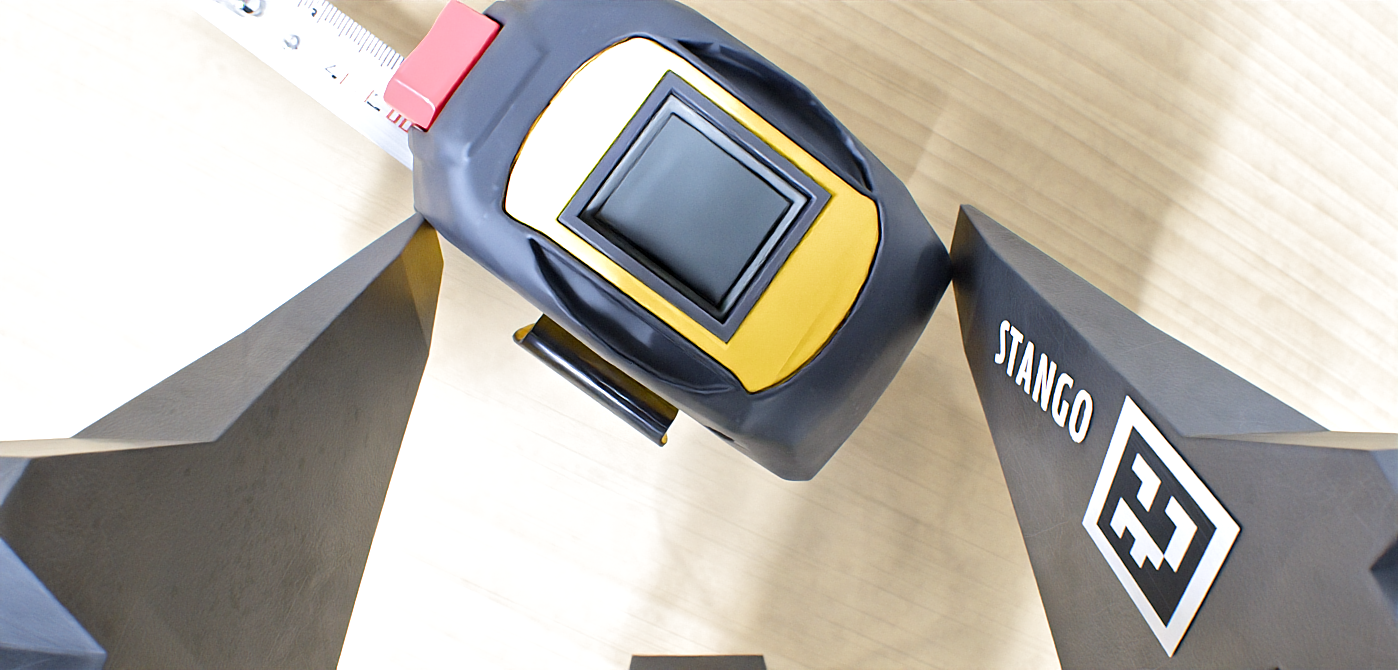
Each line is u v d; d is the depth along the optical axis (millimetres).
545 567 170
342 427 99
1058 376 96
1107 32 180
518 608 169
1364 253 187
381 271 106
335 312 97
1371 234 188
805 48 174
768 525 174
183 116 162
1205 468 71
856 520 175
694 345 109
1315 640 57
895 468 176
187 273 162
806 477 121
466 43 105
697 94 102
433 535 167
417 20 166
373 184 166
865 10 175
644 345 106
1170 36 182
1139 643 83
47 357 160
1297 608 60
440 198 105
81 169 160
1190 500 73
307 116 164
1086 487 92
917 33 176
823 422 110
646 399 124
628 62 102
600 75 102
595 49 102
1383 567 52
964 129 177
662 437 124
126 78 161
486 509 168
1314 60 186
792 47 174
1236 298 184
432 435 167
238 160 163
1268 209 185
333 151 165
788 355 105
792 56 174
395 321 111
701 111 103
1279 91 185
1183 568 75
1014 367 106
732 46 104
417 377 119
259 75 163
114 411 80
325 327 94
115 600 63
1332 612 56
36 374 159
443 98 104
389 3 166
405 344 115
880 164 109
